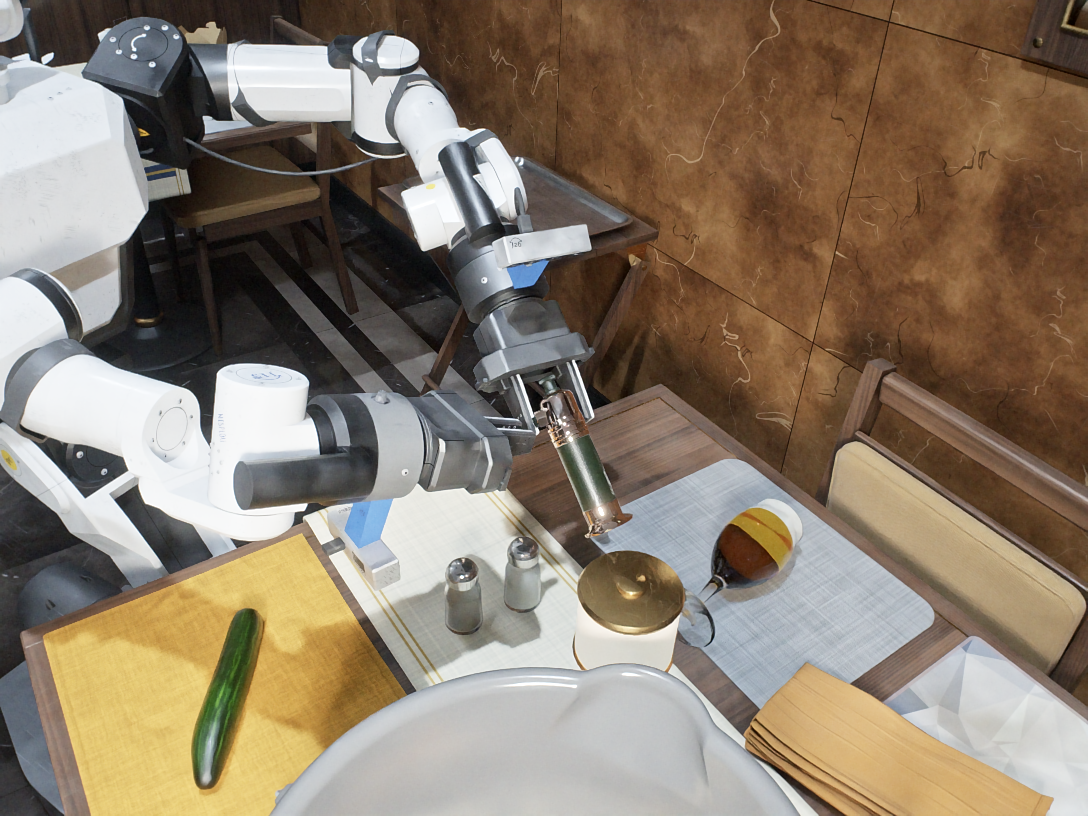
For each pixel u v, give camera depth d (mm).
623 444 1209
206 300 2598
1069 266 1249
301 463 609
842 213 1564
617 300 1880
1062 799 792
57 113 858
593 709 604
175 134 1021
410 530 1059
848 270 1593
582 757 618
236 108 1028
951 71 1305
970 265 1384
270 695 863
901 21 1347
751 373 1900
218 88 1010
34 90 875
